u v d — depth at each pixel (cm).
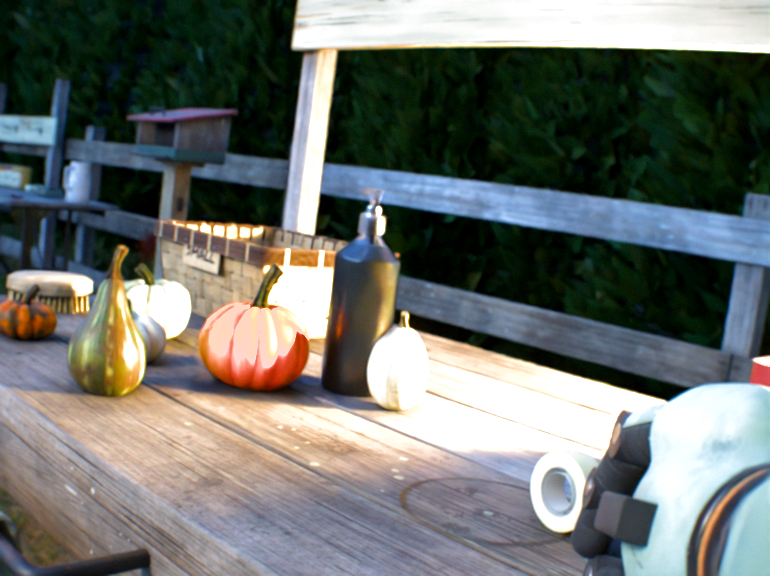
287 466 63.8
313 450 68.4
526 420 85.8
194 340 103.7
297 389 87.3
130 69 682.3
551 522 57.3
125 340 74.3
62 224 812.0
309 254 108.8
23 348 87.6
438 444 74.2
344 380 86.4
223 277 114.2
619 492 38.9
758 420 26.6
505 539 54.8
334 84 540.5
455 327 496.1
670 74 389.3
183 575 62.4
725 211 341.0
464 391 95.3
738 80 325.2
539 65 441.4
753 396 27.5
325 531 52.7
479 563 50.6
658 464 29.0
